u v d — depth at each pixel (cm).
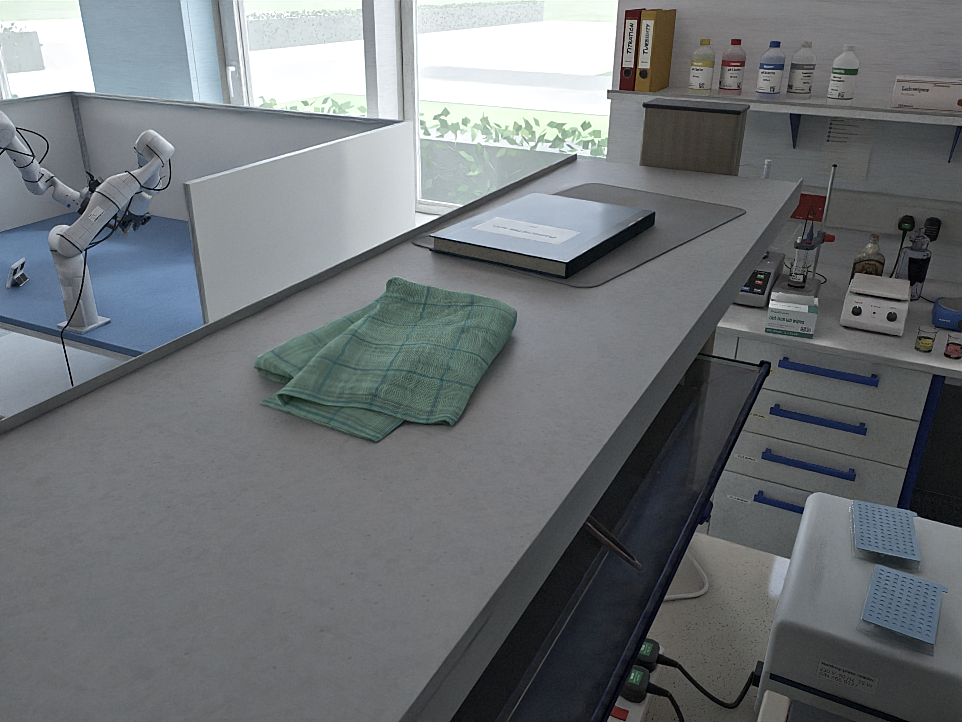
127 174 269.3
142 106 380.8
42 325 277.8
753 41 268.7
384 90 346.2
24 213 386.5
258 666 32.1
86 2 394.1
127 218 318.5
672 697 107.3
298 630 33.9
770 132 276.7
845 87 242.1
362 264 76.7
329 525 40.4
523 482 43.9
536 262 74.2
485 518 41.0
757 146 280.4
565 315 65.6
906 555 110.5
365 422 48.8
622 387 54.2
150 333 272.3
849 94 243.1
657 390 55.3
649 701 110.4
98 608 35.0
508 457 46.2
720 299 70.2
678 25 277.6
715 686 114.1
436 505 42.0
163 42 381.0
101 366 358.8
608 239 78.8
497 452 46.7
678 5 275.3
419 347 54.9
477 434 48.5
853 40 255.5
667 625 124.8
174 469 44.8
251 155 363.5
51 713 30.0
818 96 264.7
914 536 114.3
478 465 45.4
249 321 63.9
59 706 30.3
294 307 66.7
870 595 103.3
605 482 47.9
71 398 51.9
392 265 76.5
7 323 285.6
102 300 299.3
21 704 30.4
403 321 59.7
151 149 271.2
